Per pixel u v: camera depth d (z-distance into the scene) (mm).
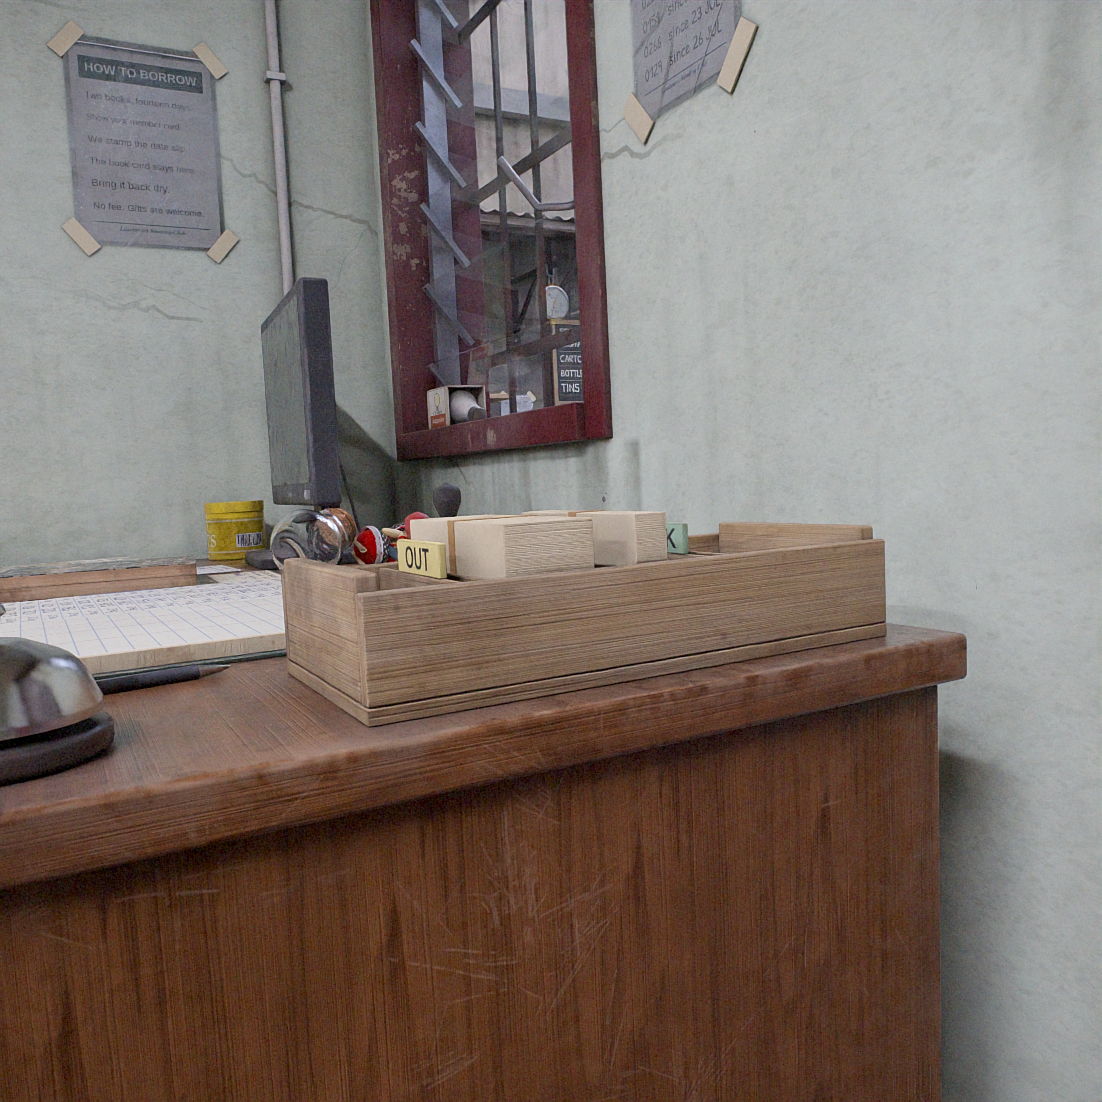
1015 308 610
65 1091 334
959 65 631
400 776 380
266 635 583
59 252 1428
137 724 425
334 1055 382
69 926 332
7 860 313
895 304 695
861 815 525
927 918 556
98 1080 339
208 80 1517
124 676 501
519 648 433
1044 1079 636
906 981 550
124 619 686
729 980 483
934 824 555
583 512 527
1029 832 632
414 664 408
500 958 417
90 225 1445
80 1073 336
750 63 807
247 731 404
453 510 963
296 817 360
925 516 687
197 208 1519
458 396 1474
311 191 1609
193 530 1542
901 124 676
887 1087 547
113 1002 340
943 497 672
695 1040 474
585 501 1112
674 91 897
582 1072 442
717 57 840
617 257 1011
